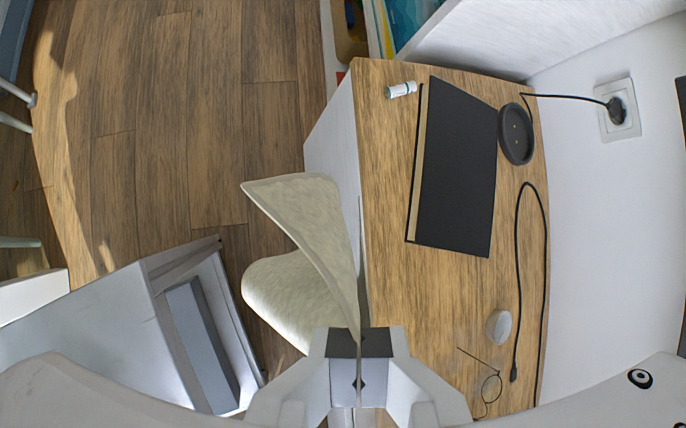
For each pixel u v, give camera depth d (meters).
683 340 0.133
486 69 0.457
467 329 0.409
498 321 0.400
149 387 0.258
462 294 0.405
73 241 0.744
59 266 0.722
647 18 0.182
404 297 0.379
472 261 0.411
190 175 0.871
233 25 0.905
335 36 0.881
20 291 0.450
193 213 0.873
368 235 0.370
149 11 0.816
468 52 0.400
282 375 0.070
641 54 0.224
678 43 0.147
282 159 0.952
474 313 0.412
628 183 0.292
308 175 0.158
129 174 0.812
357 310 0.095
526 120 0.438
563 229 0.438
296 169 0.963
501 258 0.428
